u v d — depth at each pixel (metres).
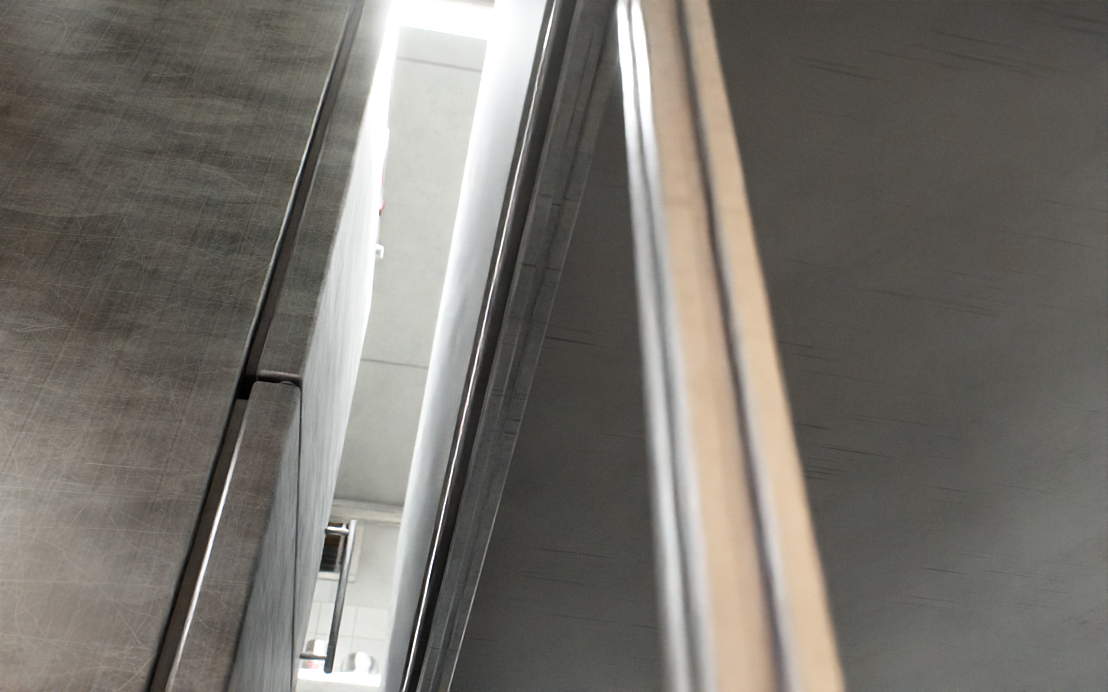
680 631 0.268
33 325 1.012
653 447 0.319
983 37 0.725
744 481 0.290
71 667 0.788
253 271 1.116
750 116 0.764
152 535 0.877
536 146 0.780
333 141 1.304
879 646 1.203
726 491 0.277
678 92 0.429
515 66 0.961
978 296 0.872
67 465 0.910
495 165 1.029
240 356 1.031
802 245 0.839
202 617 0.837
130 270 1.085
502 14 1.382
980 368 0.924
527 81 0.796
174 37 1.398
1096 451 0.993
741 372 0.312
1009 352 0.912
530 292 0.838
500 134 1.026
